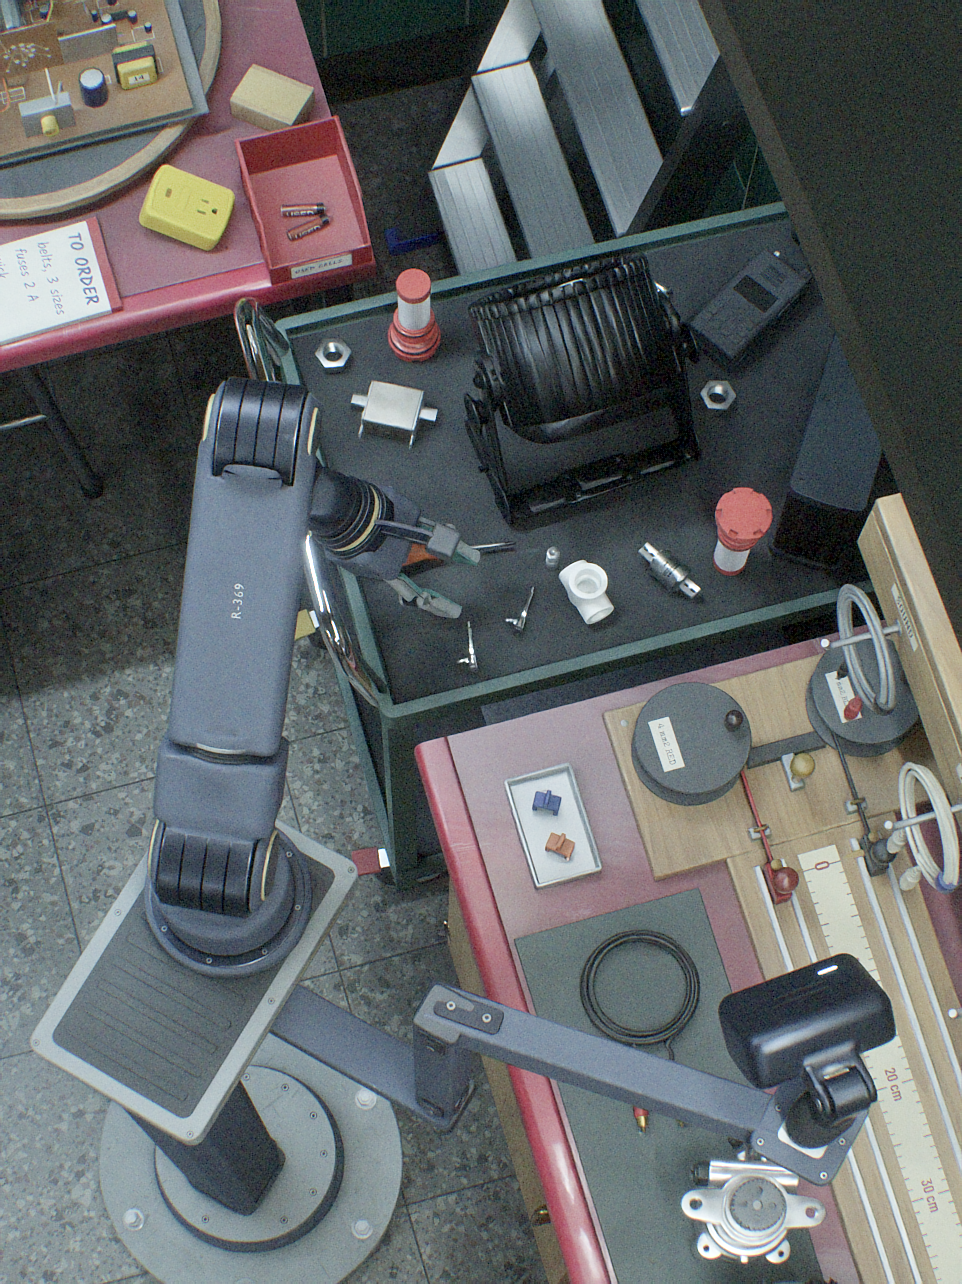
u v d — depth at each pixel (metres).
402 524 1.905
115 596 2.969
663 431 2.206
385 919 2.835
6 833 2.858
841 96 0.564
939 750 1.710
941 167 0.539
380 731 2.704
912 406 0.551
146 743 2.903
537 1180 2.377
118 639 2.949
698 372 2.228
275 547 1.585
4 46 2.025
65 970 2.801
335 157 2.277
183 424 3.054
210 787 1.640
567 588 2.129
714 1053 1.935
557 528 2.169
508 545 2.162
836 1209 1.894
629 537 2.168
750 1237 1.794
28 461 3.030
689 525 2.173
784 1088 1.455
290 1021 1.819
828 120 0.568
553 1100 1.921
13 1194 2.705
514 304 1.990
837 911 1.966
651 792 1.998
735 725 1.948
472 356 2.227
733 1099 1.454
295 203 2.258
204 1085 1.777
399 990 2.805
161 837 1.663
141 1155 2.681
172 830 1.659
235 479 1.565
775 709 2.026
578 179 3.197
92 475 2.972
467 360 2.226
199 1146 2.060
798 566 2.162
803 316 2.252
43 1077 2.755
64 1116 2.740
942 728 1.688
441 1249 2.699
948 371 0.541
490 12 3.118
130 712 2.916
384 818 2.653
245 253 2.241
